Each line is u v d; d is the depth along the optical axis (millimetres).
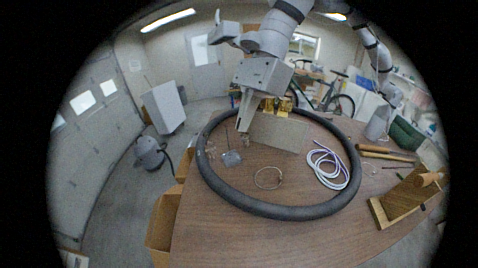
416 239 548
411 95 724
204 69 2317
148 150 1101
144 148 1064
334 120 548
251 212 243
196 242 224
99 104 900
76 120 563
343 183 286
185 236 230
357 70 1630
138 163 1489
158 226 667
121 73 1074
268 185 304
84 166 838
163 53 1677
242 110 265
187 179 323
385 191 267
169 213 822
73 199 629
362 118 1889
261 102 450
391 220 186
